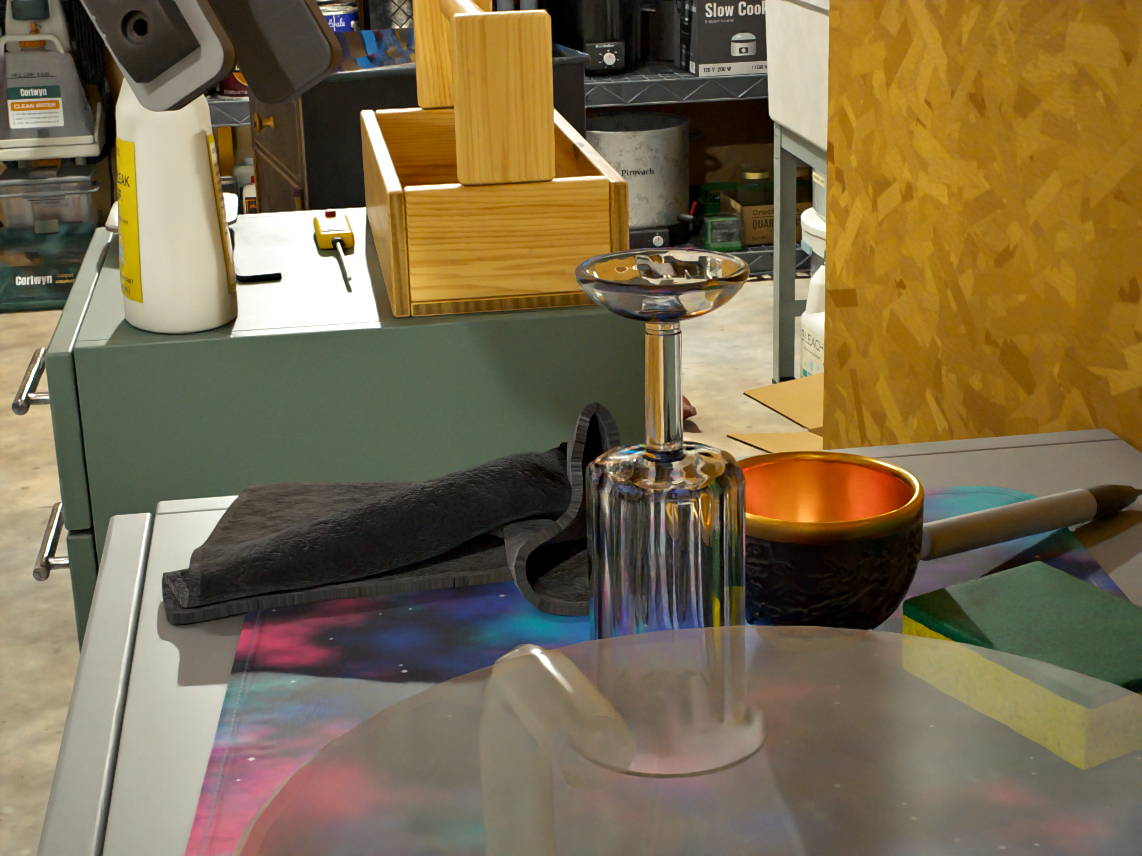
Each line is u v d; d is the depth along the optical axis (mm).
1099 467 766
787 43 3526
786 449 2517
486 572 665
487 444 1273
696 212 5131
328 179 2125
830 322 1235
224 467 1251
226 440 1246
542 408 1271
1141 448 787
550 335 1257
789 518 640
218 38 377
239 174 4825
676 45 4730
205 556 655
